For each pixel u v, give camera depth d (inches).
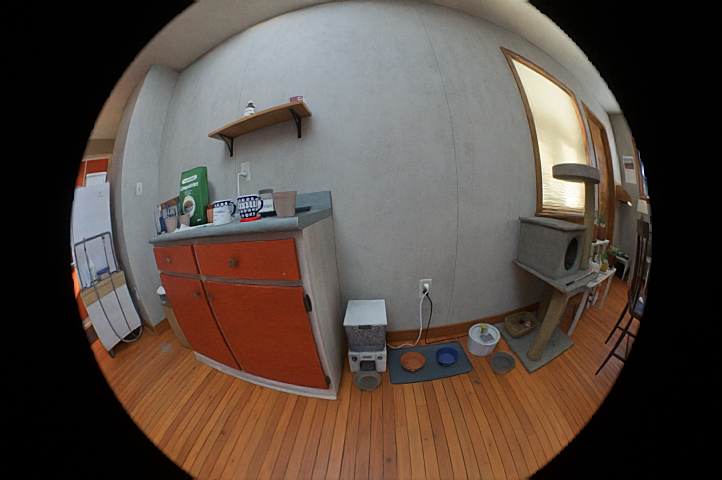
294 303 21.38
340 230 36.68
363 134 32.21
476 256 36.33
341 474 10.60
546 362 19.98
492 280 37.40
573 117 23.42
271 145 33.31
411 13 21.60
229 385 24.75
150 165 30.43
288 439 16.18
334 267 35.64
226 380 25.82
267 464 9.90
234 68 27.65
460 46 24.03
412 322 40.72
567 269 21.61
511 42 19.17
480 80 26.53
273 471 8.84
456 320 40.22
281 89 30.05
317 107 31.14
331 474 10.47
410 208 34.98
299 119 31.72
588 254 18.42
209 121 31.70
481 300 38.71
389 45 26.15
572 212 32.23
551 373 17.07
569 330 23.37
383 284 38.78
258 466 8.85
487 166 31.80
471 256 36.39
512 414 14.06
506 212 33.64
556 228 20.34
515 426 11.24
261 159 34.07
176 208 37.76
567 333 23.83
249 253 20.25
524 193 32.17
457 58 25.47
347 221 36.21
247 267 20.71
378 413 22.77
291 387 26.77
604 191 28.43
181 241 21.63
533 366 21.11
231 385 24.94
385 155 32.96
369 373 32.06
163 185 36.27
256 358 24.91
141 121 19.14
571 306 32.43
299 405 24.03
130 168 21.37
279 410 22.07
